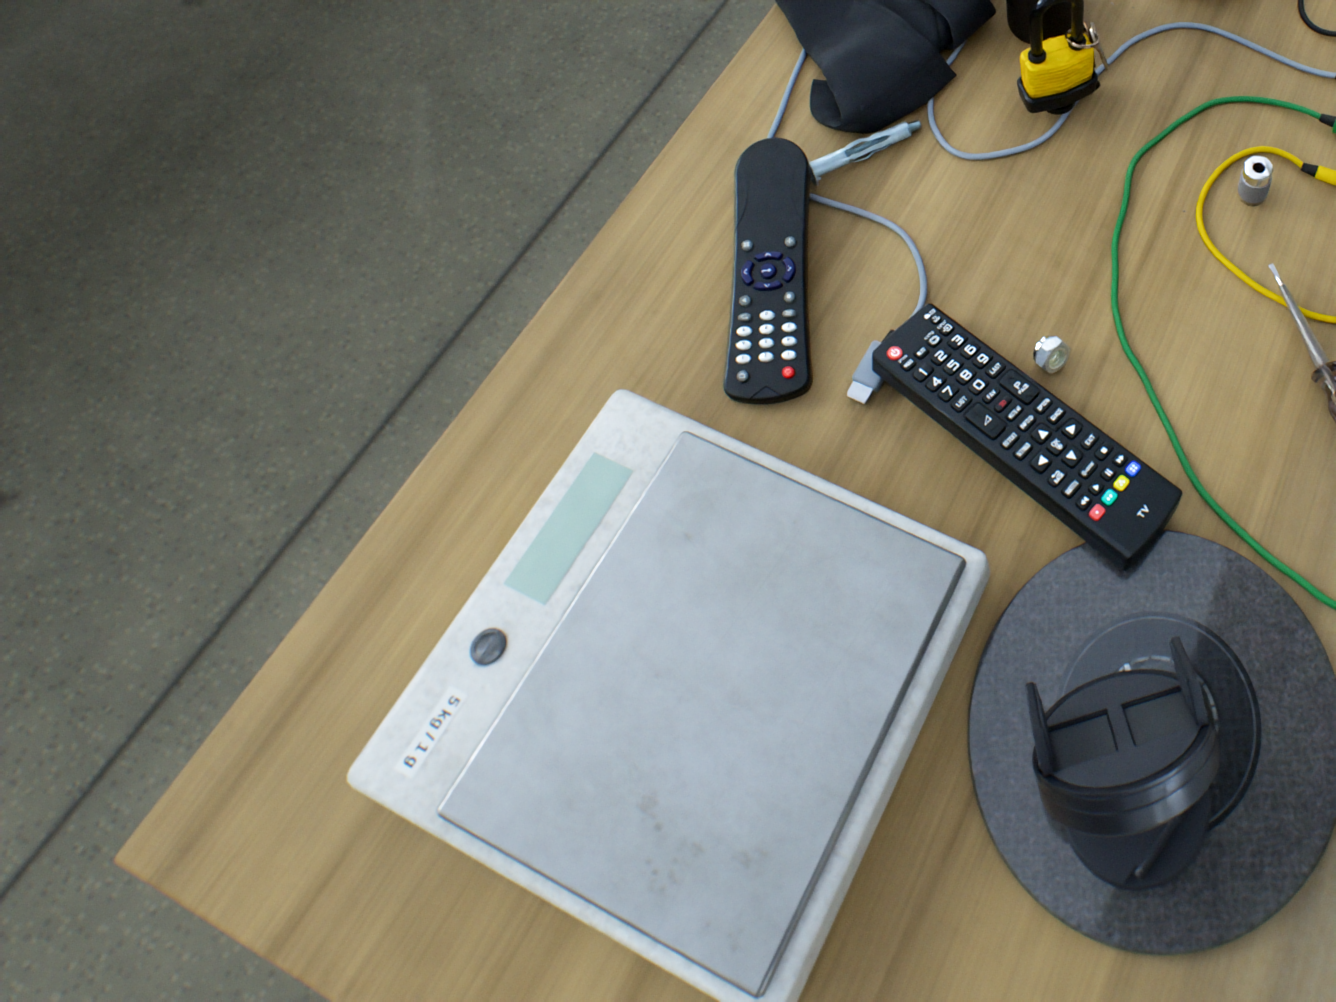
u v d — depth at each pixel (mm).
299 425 1428
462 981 476
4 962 1114
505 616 524
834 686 501
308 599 1310
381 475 1394
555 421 616
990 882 498
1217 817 507
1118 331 647
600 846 466
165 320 1508
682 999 474
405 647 550
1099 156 720
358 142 1675
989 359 617
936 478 601
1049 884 492
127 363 1473
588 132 1690
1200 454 610
